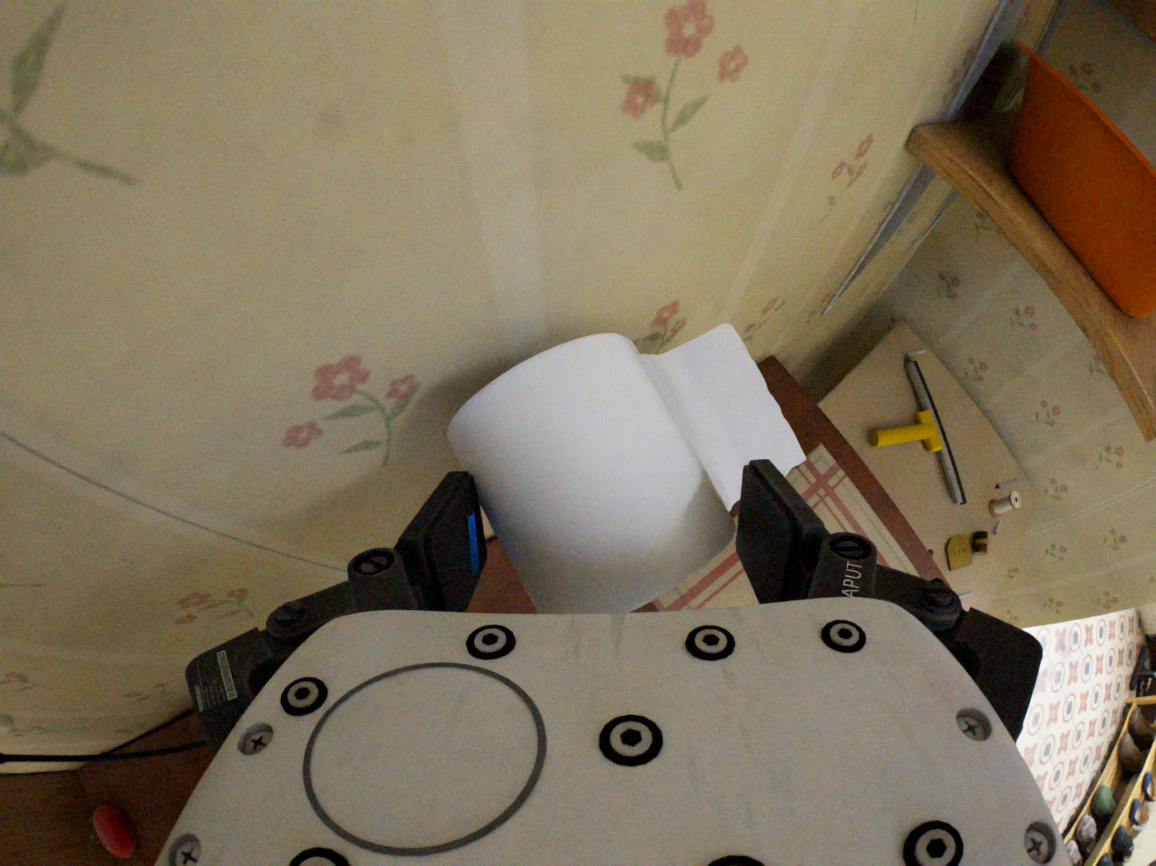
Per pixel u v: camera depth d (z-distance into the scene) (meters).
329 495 0.155
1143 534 0.271
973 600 0.406
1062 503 0.429
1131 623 0.764
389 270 0.095
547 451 0.110
